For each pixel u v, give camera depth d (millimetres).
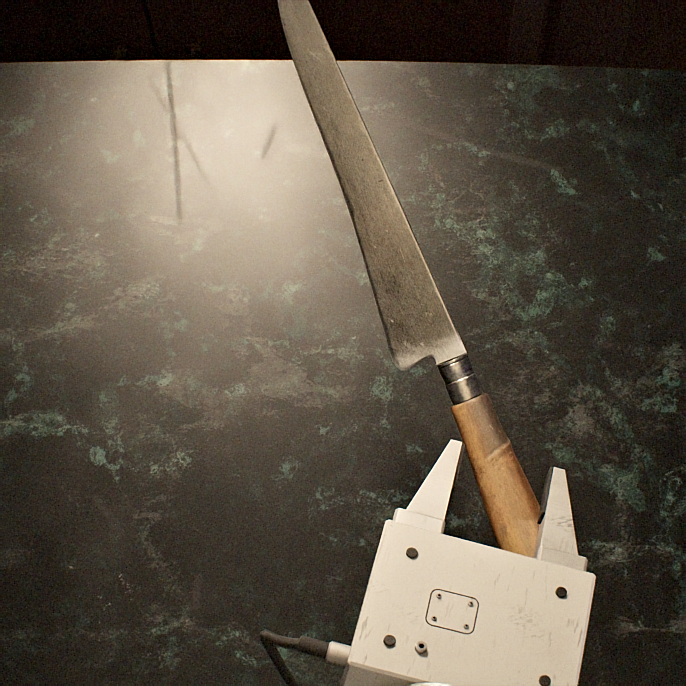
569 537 799
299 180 1060
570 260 1032
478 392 833
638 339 1010
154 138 1075
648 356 1006
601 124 1070
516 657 729
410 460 985
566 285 1026
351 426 994
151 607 954
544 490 830
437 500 804
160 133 1077
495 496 828
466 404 829
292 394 1003
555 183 1054
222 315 1025
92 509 978
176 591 957
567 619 747
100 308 1029
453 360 831
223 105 1084
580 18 1451
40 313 1029
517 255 1035
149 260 1041
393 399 1000
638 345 1009
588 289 1024
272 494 979
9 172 1069
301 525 971
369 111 1078
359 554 963
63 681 937
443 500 805
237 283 1033
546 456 983
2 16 1457
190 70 1095
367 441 990
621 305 1020
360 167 842
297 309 1025
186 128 1078
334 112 843
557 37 1485
